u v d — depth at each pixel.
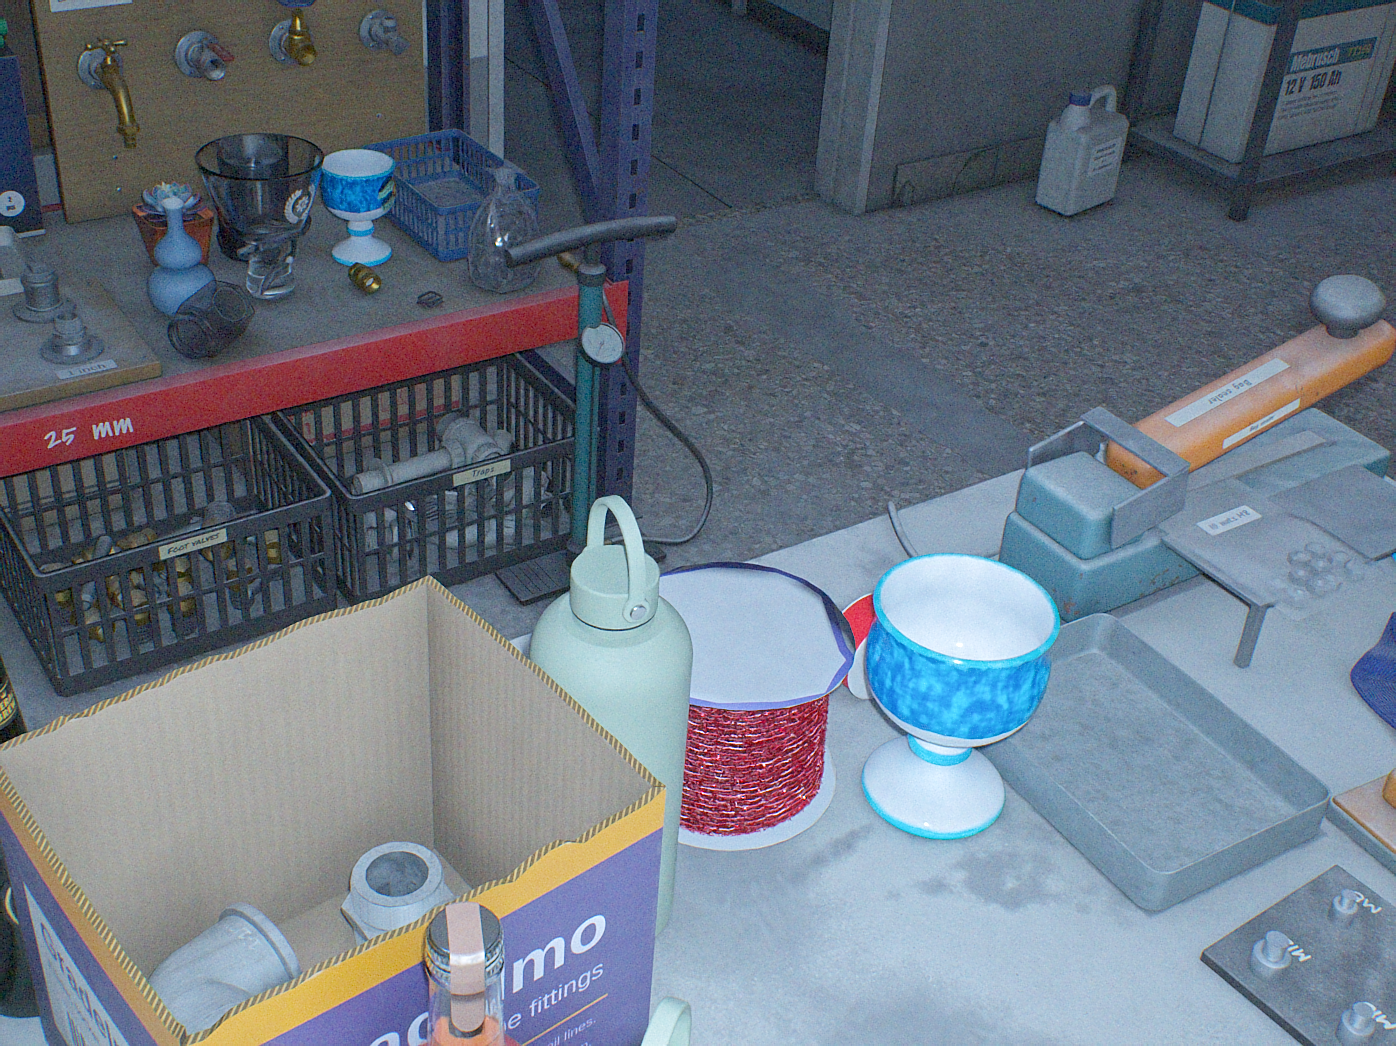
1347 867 0.988
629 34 2.214
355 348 2.218
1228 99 3.804
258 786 0.841
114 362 2.095
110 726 0.764
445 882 0.929
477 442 2.553
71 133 2.395
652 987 0.883
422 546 2.420
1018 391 3.088
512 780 0.846
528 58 4.406
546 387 2.603
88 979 0.694
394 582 2.484
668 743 0.828
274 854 0.870
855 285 3.411
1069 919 0.941
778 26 4.712
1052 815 0.996
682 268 3.426
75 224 2.463
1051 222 3.733
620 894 0.750
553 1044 0.773
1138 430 1.156
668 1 4.879
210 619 2.386
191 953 0.806
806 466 2.829
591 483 2.447
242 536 2.263
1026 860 0.977
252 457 2.673
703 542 2.626
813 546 1.217
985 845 0.985
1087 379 3.142
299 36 2.459
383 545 2.380
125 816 0.794
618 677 0.793
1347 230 3.798
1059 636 1.116
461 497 2.415
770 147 3.997
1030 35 3.717
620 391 2.577
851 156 3.648
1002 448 2.916
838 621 0.986
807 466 2.829
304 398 2.213
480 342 2.325
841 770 1.031
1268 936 0.898
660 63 4.437
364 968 0.656
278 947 0.814
